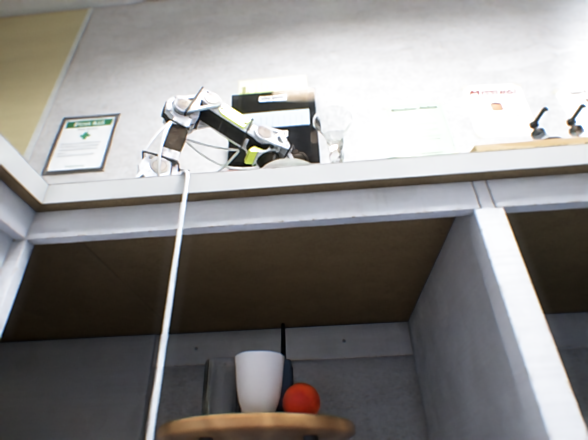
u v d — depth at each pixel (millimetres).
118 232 613
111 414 1066
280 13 2057
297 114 1558
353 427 620
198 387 1108
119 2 2227
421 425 1013
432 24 1899
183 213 576
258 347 1133
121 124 1709
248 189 615
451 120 1560
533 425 454
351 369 1099
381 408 1041
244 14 2080
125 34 2075
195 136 1632
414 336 1068
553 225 725
